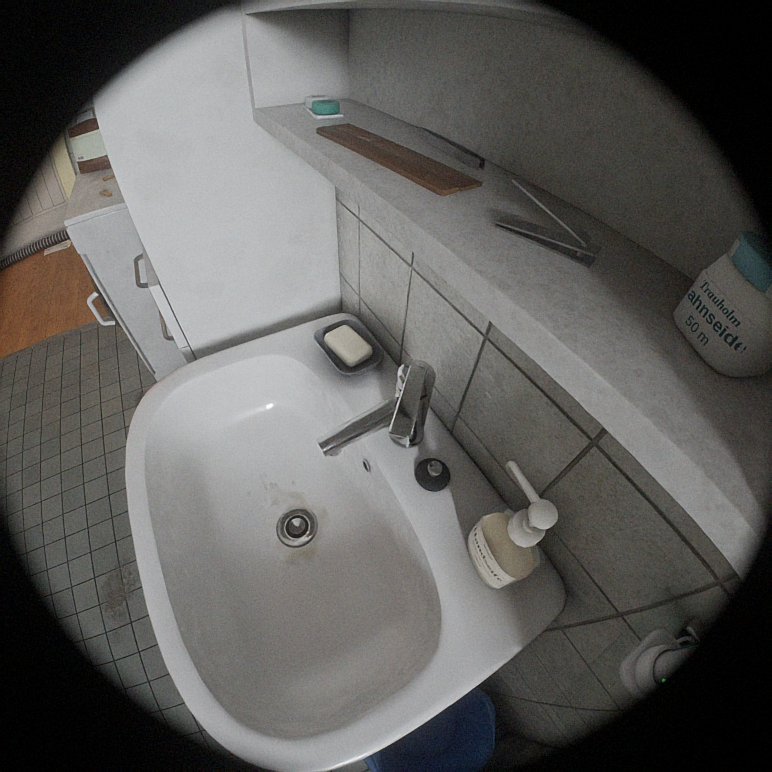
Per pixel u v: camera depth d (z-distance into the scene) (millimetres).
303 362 608
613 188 203
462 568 410
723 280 125
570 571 395
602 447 296
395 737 299
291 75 369
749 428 117
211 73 376
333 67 384
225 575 502
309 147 285
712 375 134
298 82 378
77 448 1373
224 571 505
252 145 464
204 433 626
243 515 569
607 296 164
